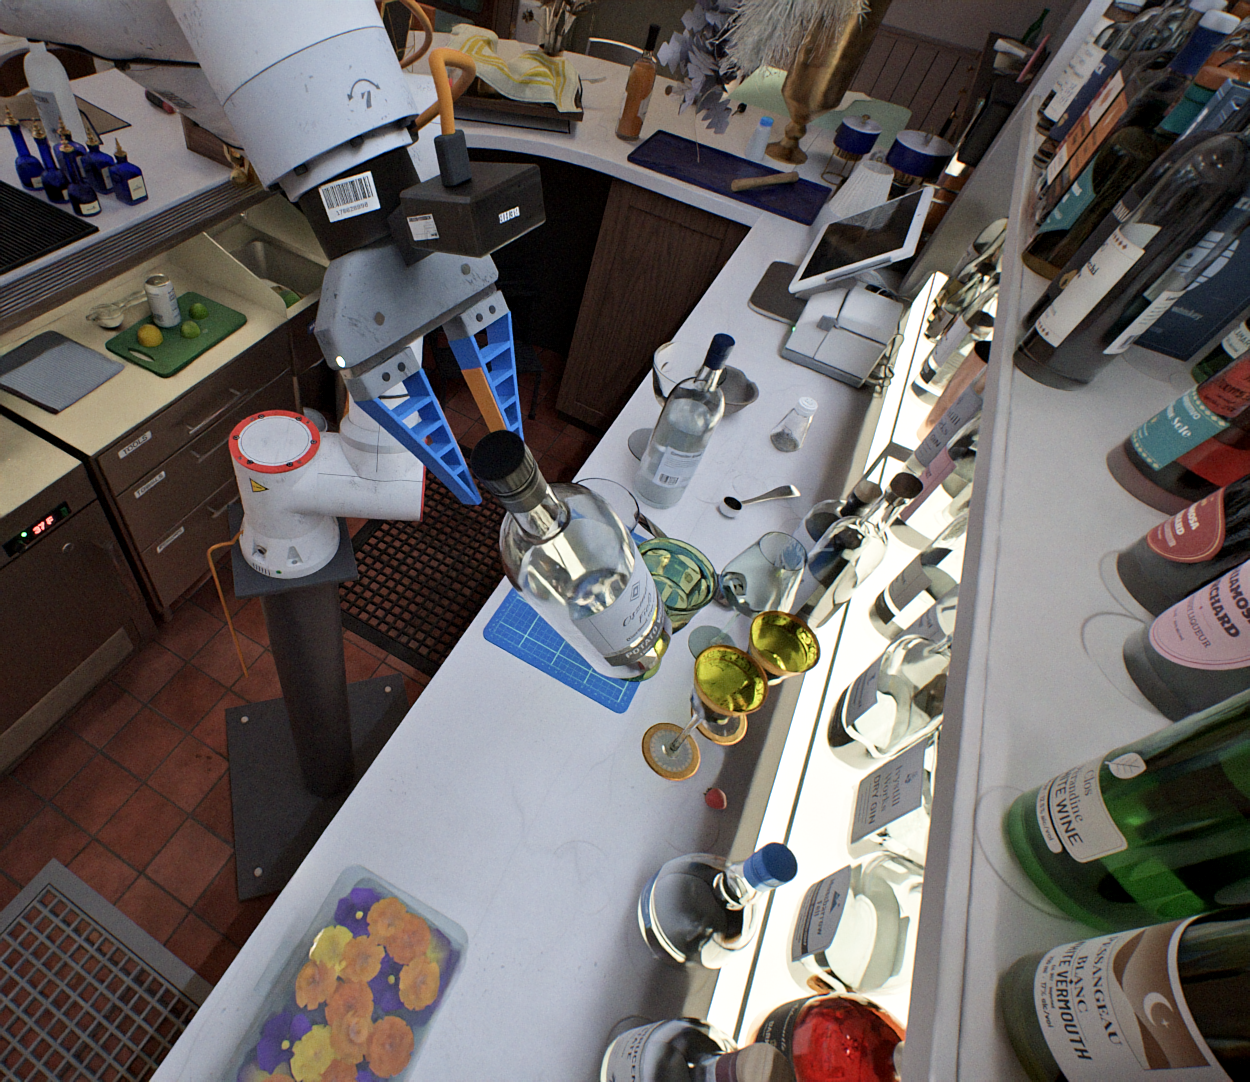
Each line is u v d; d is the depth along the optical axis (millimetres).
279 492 912
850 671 896
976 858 396
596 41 3025
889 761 721
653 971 734
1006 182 1483
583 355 2546
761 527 1164
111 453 1525
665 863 805
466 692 908
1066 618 520
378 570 2294
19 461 1445
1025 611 519
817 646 778
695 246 2099
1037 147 1179
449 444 364
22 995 1497
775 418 1354
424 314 341
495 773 846
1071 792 370
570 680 935
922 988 363
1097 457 651
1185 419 580
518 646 958
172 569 1910
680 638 1004
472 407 2878
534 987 712
